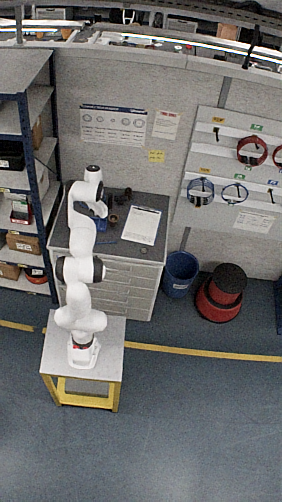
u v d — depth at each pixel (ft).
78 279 5.255
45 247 8.371
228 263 10.131
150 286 8.621
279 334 10.420
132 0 4.617
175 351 9.937
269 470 8.018
